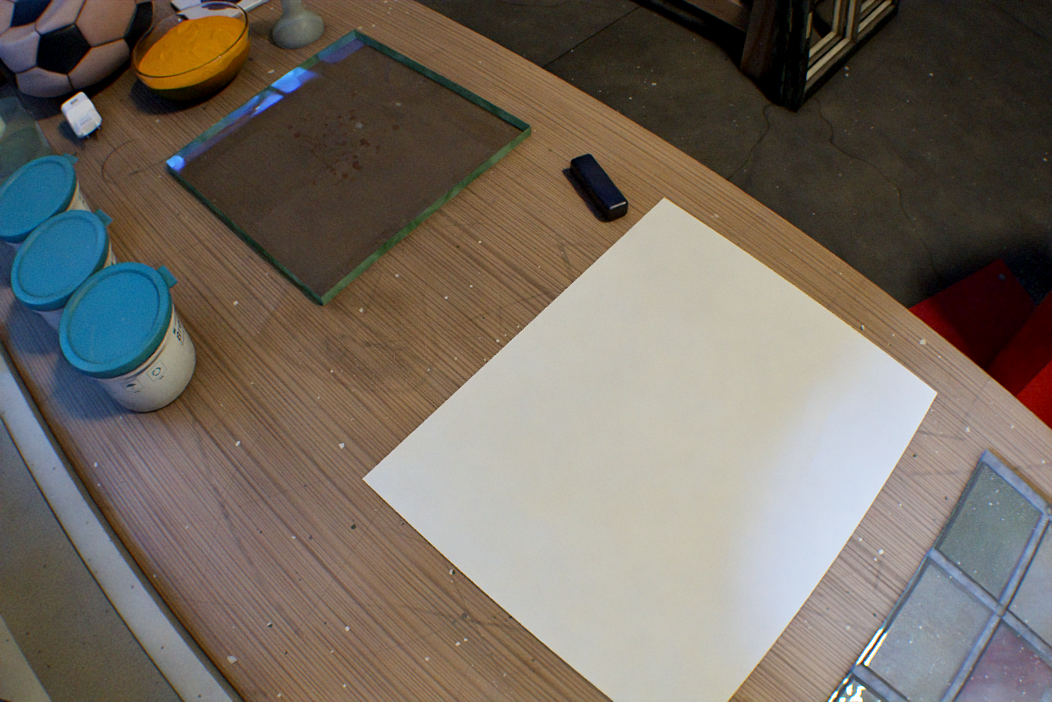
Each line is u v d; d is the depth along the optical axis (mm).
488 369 602
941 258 1707
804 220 1769
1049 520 505
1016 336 1388
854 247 1726
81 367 515
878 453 553
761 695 466
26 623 460
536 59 2087
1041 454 542
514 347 612
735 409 578
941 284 1667
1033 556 491
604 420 577
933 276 1679
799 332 611
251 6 870
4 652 446
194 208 702
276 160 729
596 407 583
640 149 721
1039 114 2015
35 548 491
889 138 1923
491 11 2218
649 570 517
